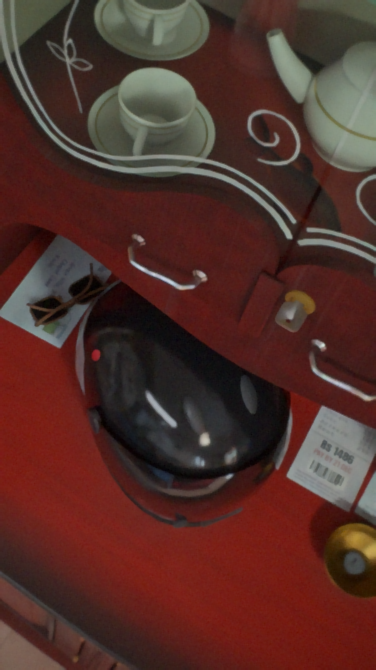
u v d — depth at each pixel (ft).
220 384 2.976
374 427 2.568
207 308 2.589
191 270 2.463
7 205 2.808
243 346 2.642
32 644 4.929
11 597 4.231
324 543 3.550
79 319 3.972
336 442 3.803
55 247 4.164
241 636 3.309
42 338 3.890
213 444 2.966
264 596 3.403
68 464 3.594
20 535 3.410
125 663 3.207
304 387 2.623
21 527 3.428
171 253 2.453
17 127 2.400
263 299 2.325
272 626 3.344
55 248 4.161
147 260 2.559
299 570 3.477
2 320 3.918
